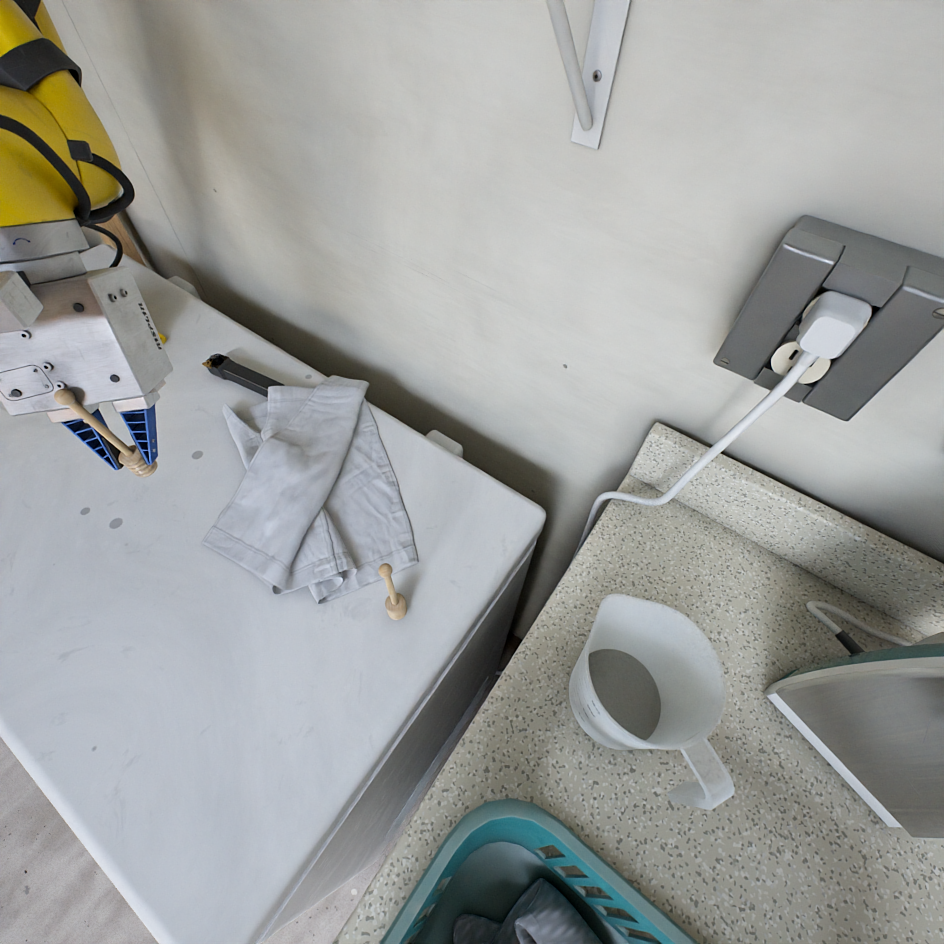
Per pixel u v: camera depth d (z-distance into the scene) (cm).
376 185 53.7
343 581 51.8
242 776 41.7
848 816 37.7
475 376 66.1
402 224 55.3
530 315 53.1
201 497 57.5
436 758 95.3
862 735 33.9
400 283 62.4
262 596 50.9
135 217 97.0
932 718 28.8
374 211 56.6
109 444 41.7
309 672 46.7
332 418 64.2
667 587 48.1
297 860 38.9
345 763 42.5
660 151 35.4
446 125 44.0
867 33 26.1
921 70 25.8
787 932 33.7
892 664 31.5
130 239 99.3
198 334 74.0
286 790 41.2
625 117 35.3
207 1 50.6
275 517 54.8
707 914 34.0
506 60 37.4
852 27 26.2
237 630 48.7
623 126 35.7
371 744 43.5
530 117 39.2
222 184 71.3
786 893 34.9
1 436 61.4
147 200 89.0
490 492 59.5
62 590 50.3
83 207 35.1
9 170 30.5
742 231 35.7
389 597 48.7
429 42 40.0
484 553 54.8
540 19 34.4
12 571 51.3
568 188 41.2
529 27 35.1
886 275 28.3
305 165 58.3
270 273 80.2
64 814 39.9
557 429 63.4
